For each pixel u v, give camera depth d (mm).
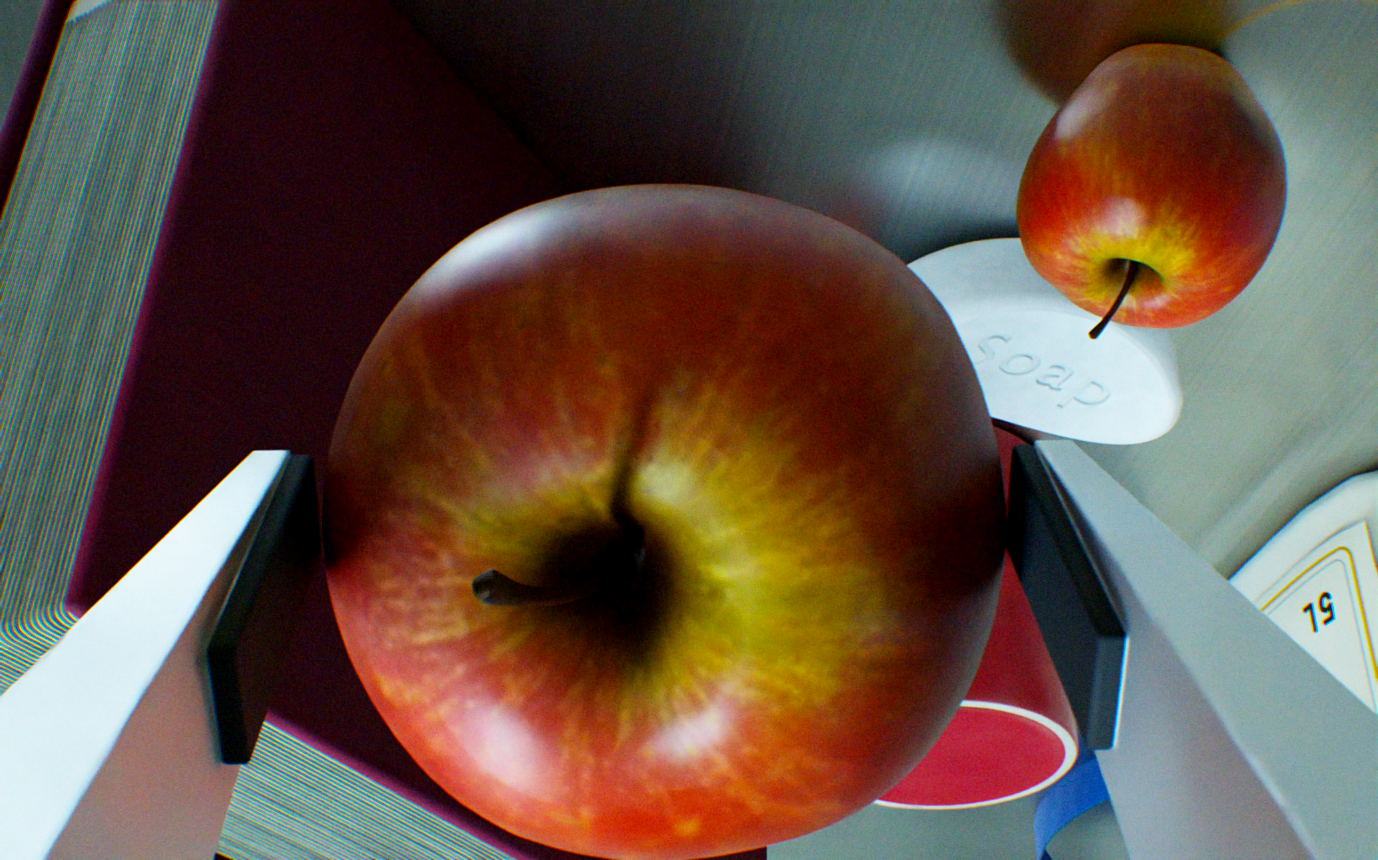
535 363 129
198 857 117
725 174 449
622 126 435
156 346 302
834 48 411
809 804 138
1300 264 472
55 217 351
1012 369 473
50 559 289
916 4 399
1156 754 114
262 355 327
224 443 311
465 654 134
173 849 111
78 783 95
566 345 129
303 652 314
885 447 130
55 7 396
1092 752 743
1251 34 404
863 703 133
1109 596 125
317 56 369
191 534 130
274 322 332
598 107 430
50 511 297
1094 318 455
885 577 130
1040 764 521
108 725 101
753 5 401
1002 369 475
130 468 289
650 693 134
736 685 131
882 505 129
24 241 353
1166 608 116
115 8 387
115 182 344
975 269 451
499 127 431
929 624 134
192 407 306
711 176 449
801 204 458
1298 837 89
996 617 499
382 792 338
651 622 137
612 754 134
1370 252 468
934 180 449
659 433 128
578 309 130
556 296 131
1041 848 783
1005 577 508
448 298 137
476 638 134
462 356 132
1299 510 577
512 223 142
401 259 376
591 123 434
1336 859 87
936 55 412
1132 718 120
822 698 131
